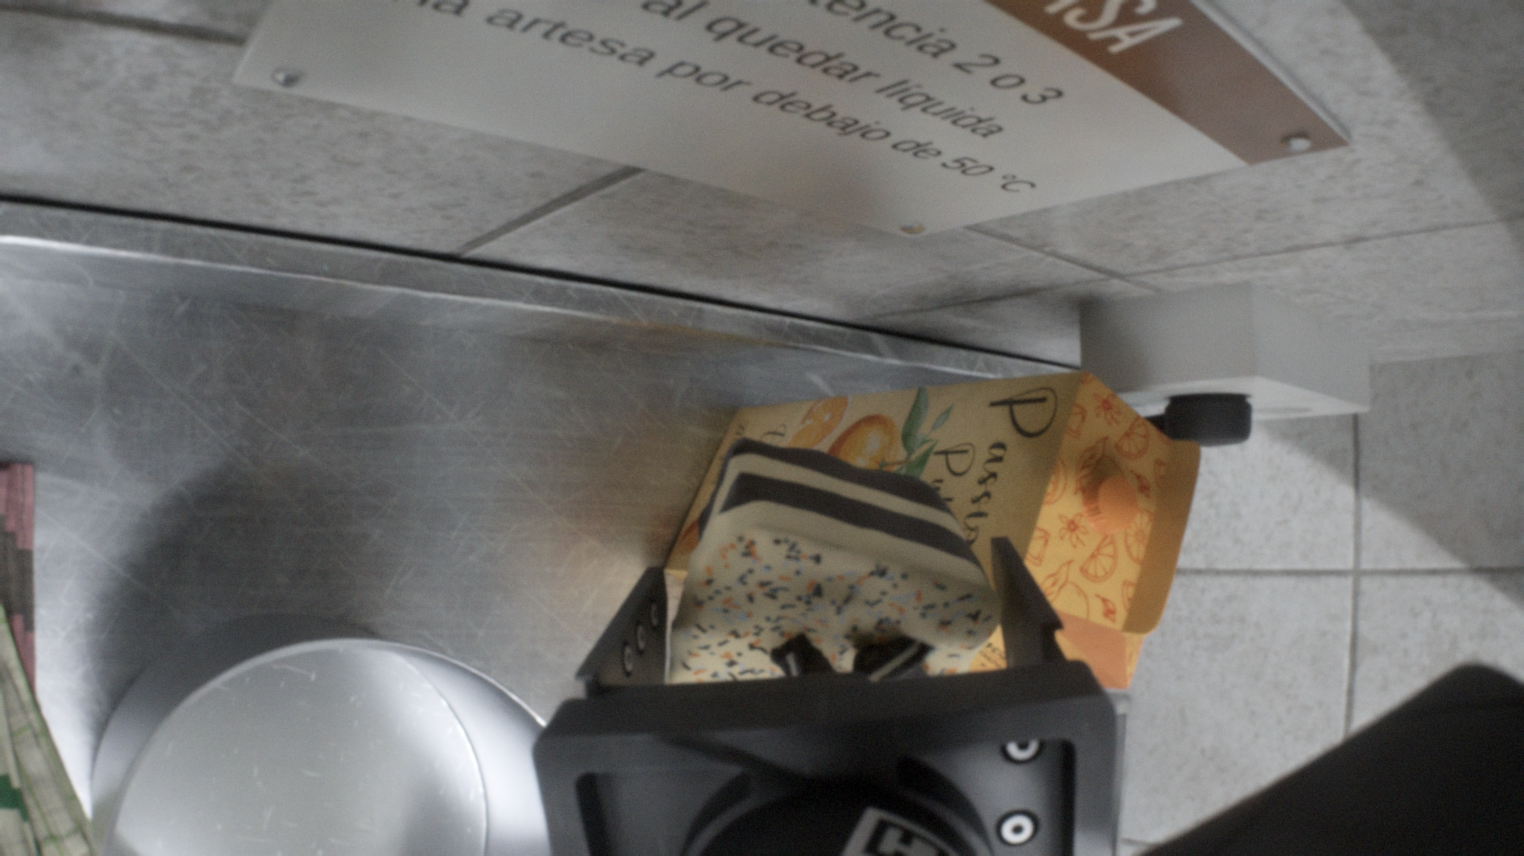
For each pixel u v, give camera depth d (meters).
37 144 0.215
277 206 0.293
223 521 0.346
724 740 0.166
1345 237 0.305
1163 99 0.201
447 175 0.272
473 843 0.393
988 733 0.164
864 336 0.489
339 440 0.380
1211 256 0.343
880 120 0.223
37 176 0.240
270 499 0.359
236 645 0.292
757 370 0.523
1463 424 0.523
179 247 0.288
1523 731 0.076
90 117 0.204
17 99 0.185
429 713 0.387
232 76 0.186
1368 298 0.393
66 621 0.298
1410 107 0.195
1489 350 0.504
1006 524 0.348
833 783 0.166
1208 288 0.390
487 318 0.391
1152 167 0.244
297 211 0.300
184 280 0.311
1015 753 0.177
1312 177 0.251
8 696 0.272
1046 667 0.178
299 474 0.368
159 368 0.332
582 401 0.456
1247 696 0.621
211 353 0.346
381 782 0.369
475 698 0.350
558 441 0.447
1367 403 0.478
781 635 0.253
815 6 0.169
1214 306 0.387
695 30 0.179
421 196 0.291
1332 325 0.444
